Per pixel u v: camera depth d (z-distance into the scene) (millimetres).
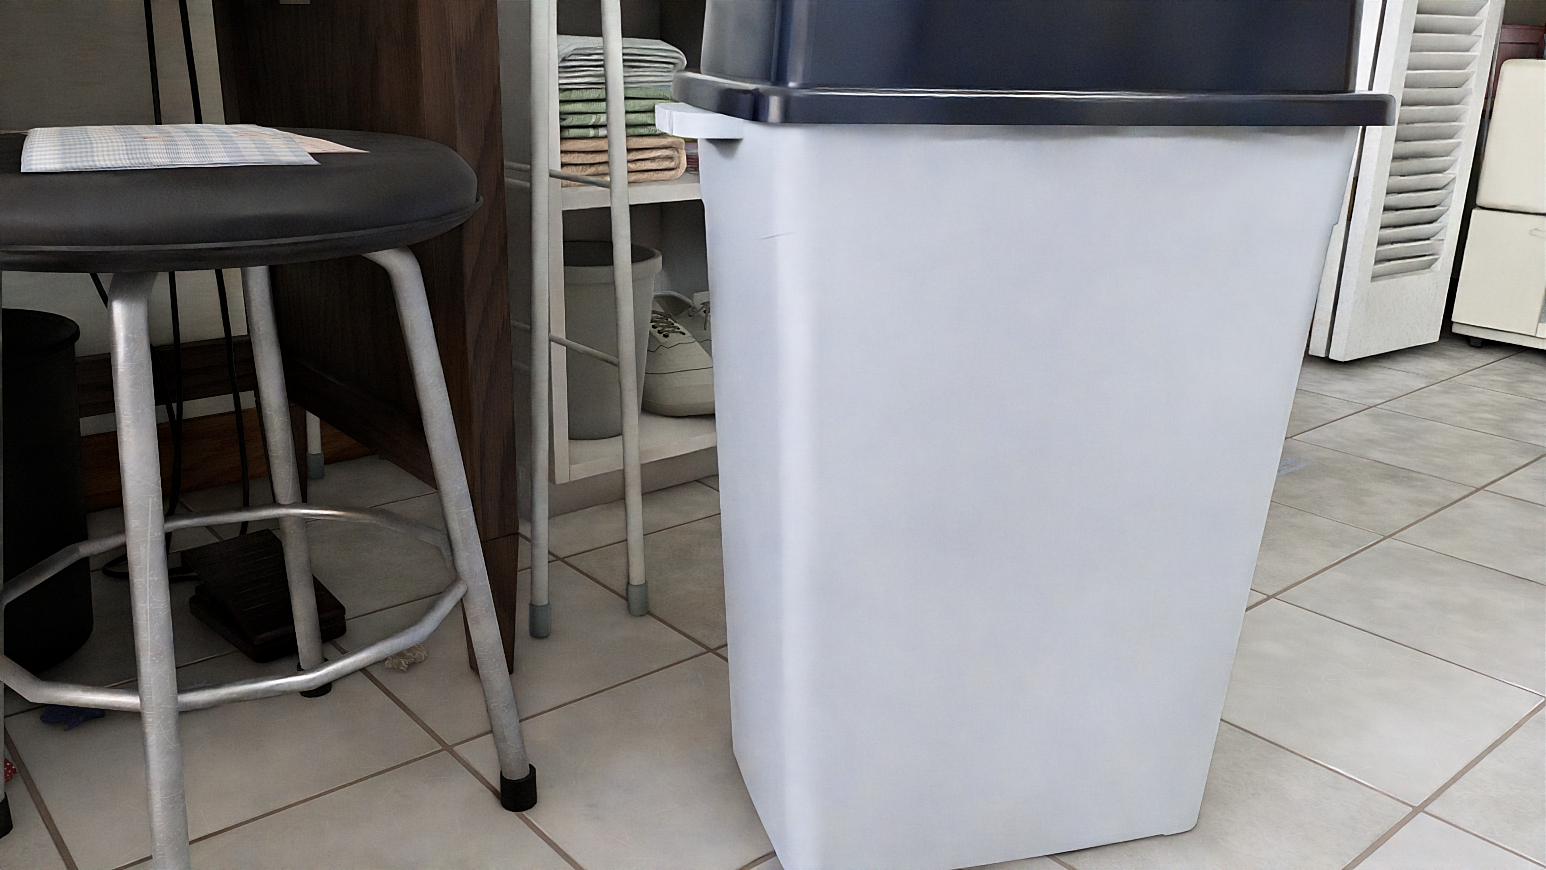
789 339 679
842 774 776
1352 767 955
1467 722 1023
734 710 924
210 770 916
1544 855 857
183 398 1267
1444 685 1081
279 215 611
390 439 1100
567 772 924
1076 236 688
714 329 844
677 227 1733
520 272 1295
